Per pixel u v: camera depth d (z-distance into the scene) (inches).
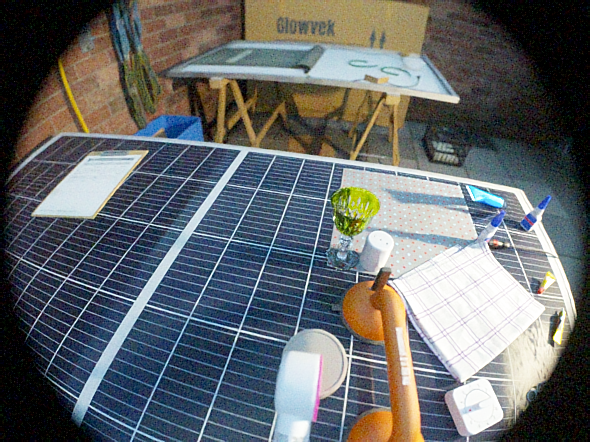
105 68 46.11
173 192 25.73
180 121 65.35
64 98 39.18
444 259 20.12
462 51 87.86
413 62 73.07
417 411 9.90
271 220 23.12
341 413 13.01
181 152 31.21
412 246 21.16
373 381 14.15
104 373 13.84
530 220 22.05
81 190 25.81
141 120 57.53
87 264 19.33
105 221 22.75
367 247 18.06
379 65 67.30
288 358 11.17
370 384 14.04
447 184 27.37
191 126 59.85
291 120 109.65
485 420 11.45
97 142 33.70
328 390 12.42
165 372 14.21
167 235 21.68
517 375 13.79
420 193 26.12
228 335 15.94
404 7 80.31
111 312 16.63
